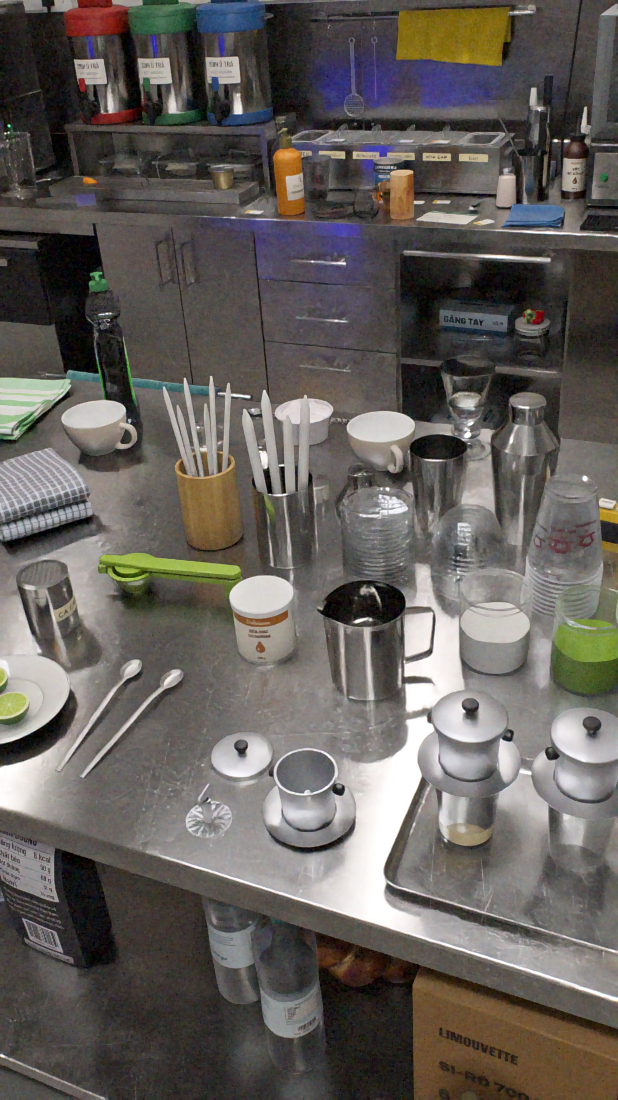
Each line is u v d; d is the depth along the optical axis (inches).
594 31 112.93
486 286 132.83
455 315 123.29
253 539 57.51
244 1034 58.74
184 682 47.21
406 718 44.18
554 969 33.50
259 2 117.66
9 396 76.35
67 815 40.66
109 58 124.93
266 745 42.84
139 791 41.52
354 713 44.66
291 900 36.60
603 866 36.73
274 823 39.26
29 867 59.16
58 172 141.64
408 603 51.35
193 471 54.34
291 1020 53.66
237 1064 57.24
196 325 126.44
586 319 106.75
